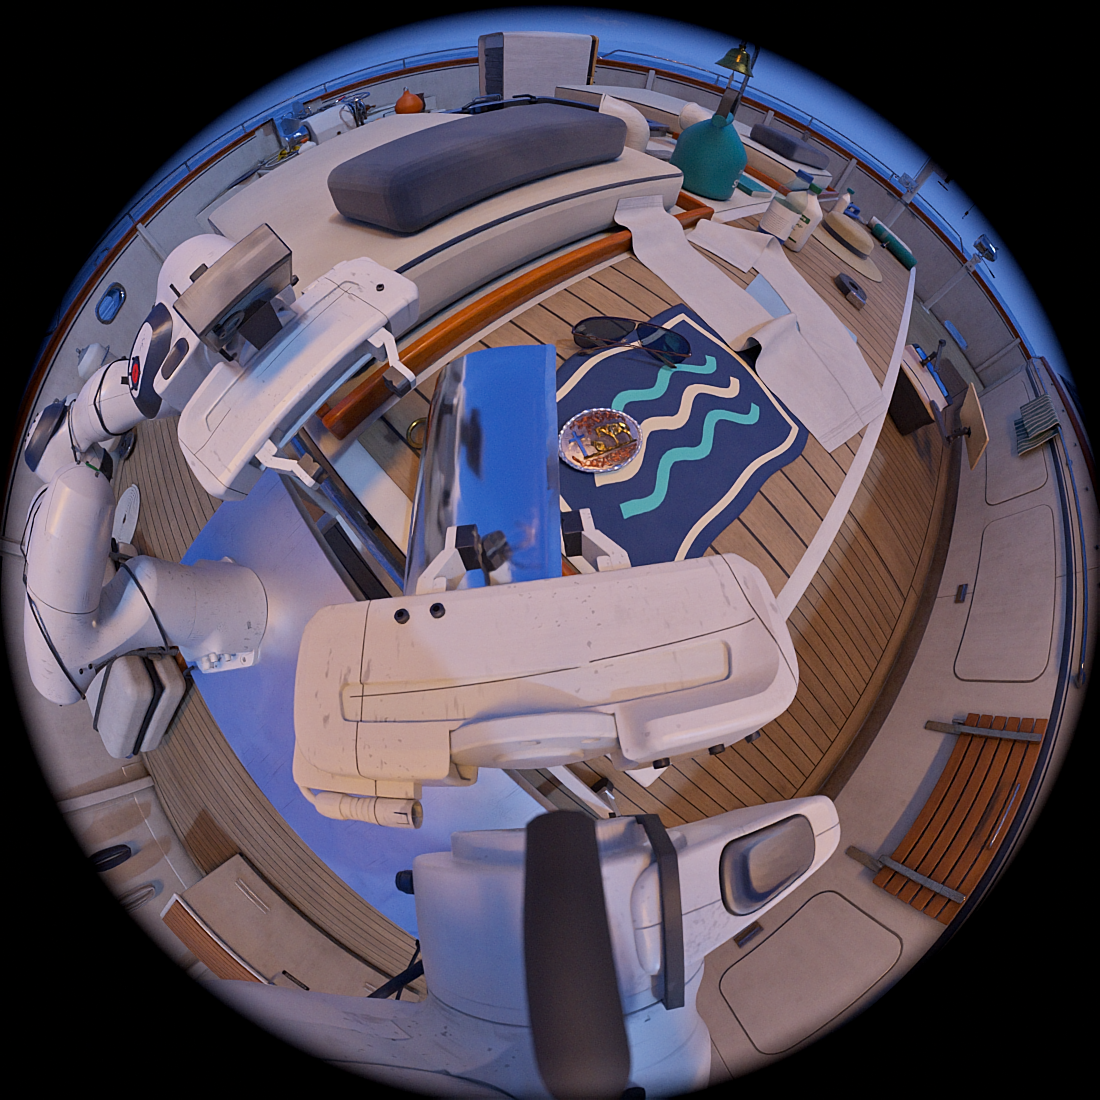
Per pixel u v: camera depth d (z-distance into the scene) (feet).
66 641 0.331
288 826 2.559
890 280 1.894
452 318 1.217
